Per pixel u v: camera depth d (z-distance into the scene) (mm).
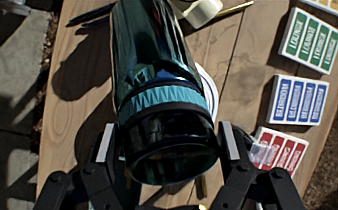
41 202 119
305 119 564
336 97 590
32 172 1235
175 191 555
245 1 487
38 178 482
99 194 118
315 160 626
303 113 559
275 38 515
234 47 502
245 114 544
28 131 1181
